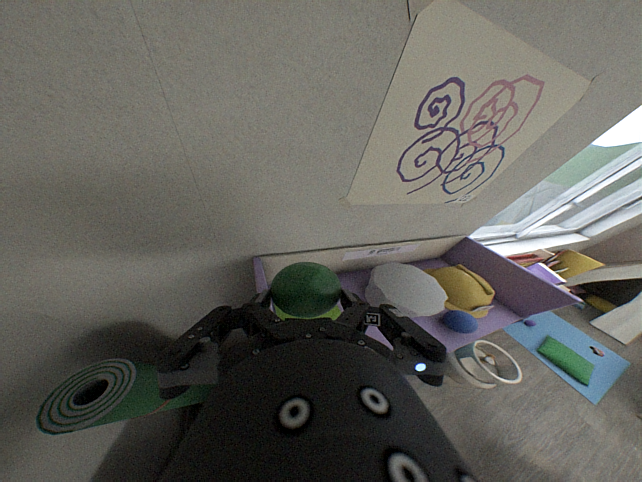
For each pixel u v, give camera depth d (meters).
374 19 0.176
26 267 0.278
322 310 0.162
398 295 0.426
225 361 0.078
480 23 0.202
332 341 0.061
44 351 0.364
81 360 0.434
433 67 0.223
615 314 1.913
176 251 0.342
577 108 0.351
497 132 0.339
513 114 0.316
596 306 2.242
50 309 0.368
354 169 0.312
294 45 0.175
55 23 0.131
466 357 1.077
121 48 0.148
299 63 0.186
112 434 0.484
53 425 0.279
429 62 0.218
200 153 0.224
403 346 0.099
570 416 1.235
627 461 1.087
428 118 0.275
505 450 1.041
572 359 1.504
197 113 0.194
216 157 0.233
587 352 1.681
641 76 0.334
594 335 1.877
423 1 0.176
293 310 0.158
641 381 1.533
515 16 0.207
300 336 0.097
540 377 1.423
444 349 0.088
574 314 2.095
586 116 0.377
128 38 0.145
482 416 1.156
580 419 1.229
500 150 0.382
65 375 0.395
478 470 0.959
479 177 0.437
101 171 0.209
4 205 0.208
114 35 0.142
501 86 0.269
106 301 0.400
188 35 0.152
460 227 0.651
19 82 0.146
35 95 0.154
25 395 0.325
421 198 0.436
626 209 1.636
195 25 0.149
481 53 0.226
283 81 0.193
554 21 0.223
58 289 0.332
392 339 0.119
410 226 0.535
